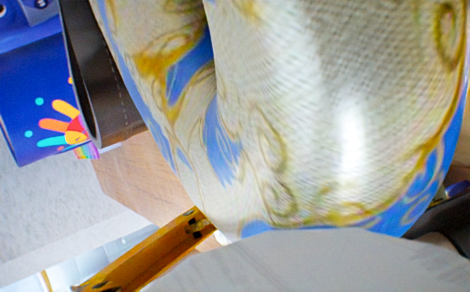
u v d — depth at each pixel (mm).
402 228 143
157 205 809
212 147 159
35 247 1325
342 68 114
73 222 1339
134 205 936
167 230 289
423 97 119
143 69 190
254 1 114
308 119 120
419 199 136
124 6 191
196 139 169
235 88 133
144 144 754
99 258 3818
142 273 279
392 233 142
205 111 165
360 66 114
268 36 115
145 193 844
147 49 188
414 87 117
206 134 162
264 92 122
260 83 122
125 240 3835
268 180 136
